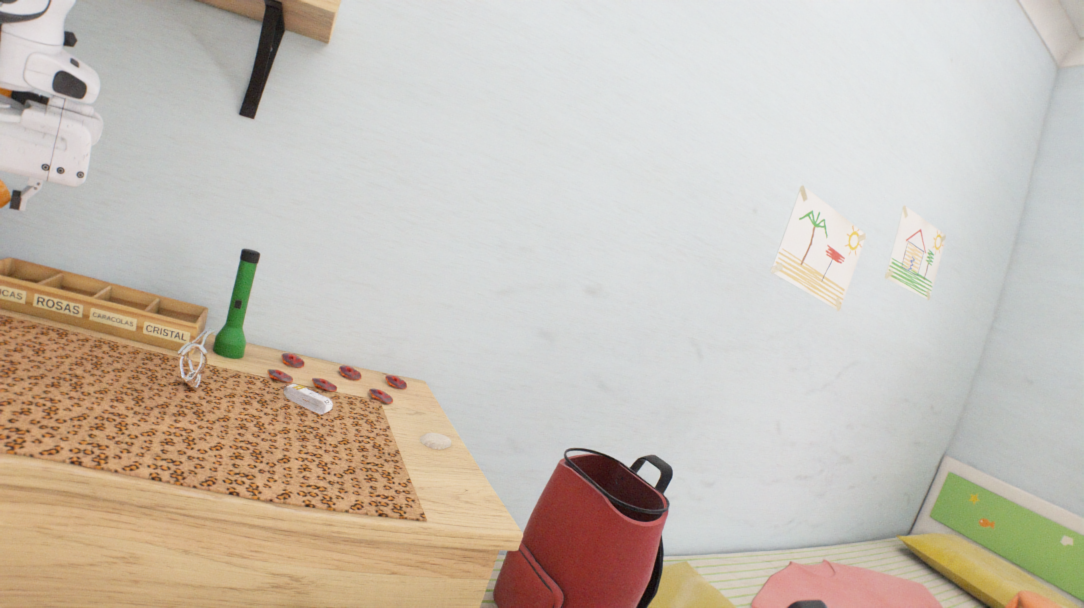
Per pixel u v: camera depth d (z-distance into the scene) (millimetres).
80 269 667
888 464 1650
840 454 1497
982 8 1408
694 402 1193
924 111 1353
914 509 1845
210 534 416
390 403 766
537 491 1075
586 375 1061
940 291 1565
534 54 883
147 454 410
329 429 607
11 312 547
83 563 372
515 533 530
